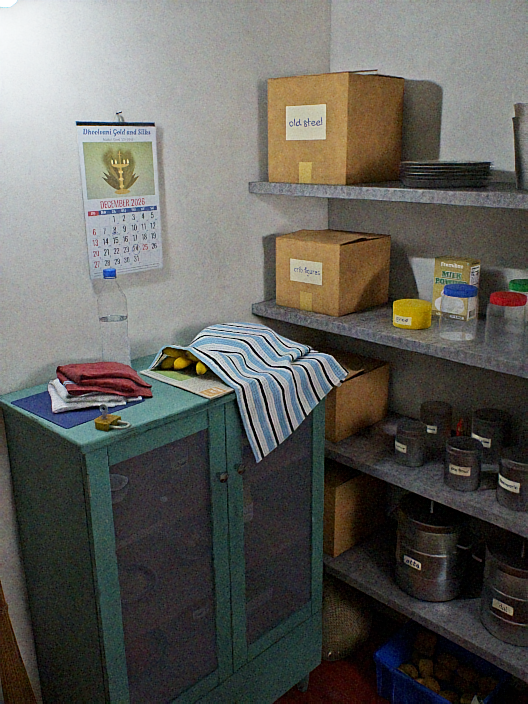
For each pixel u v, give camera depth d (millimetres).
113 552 1529
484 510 1773
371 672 2390
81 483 1460
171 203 1939
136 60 1767
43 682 1921
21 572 1830
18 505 1757
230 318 2199
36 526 1699
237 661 1940
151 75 1808
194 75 1907
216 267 2111
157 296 1970
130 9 1725
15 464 1709
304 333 2485
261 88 2095
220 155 2032
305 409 1901
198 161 1978
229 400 1679
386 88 1985
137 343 1953
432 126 2075
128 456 1505
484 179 1771
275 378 1780
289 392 1812
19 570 1824
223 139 2028
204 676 1856
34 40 1567
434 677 2358
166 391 1687
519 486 1737
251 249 2204
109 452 1465
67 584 1638
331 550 2293
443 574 2036
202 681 1846
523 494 1741
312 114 1946
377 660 2235
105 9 1677
